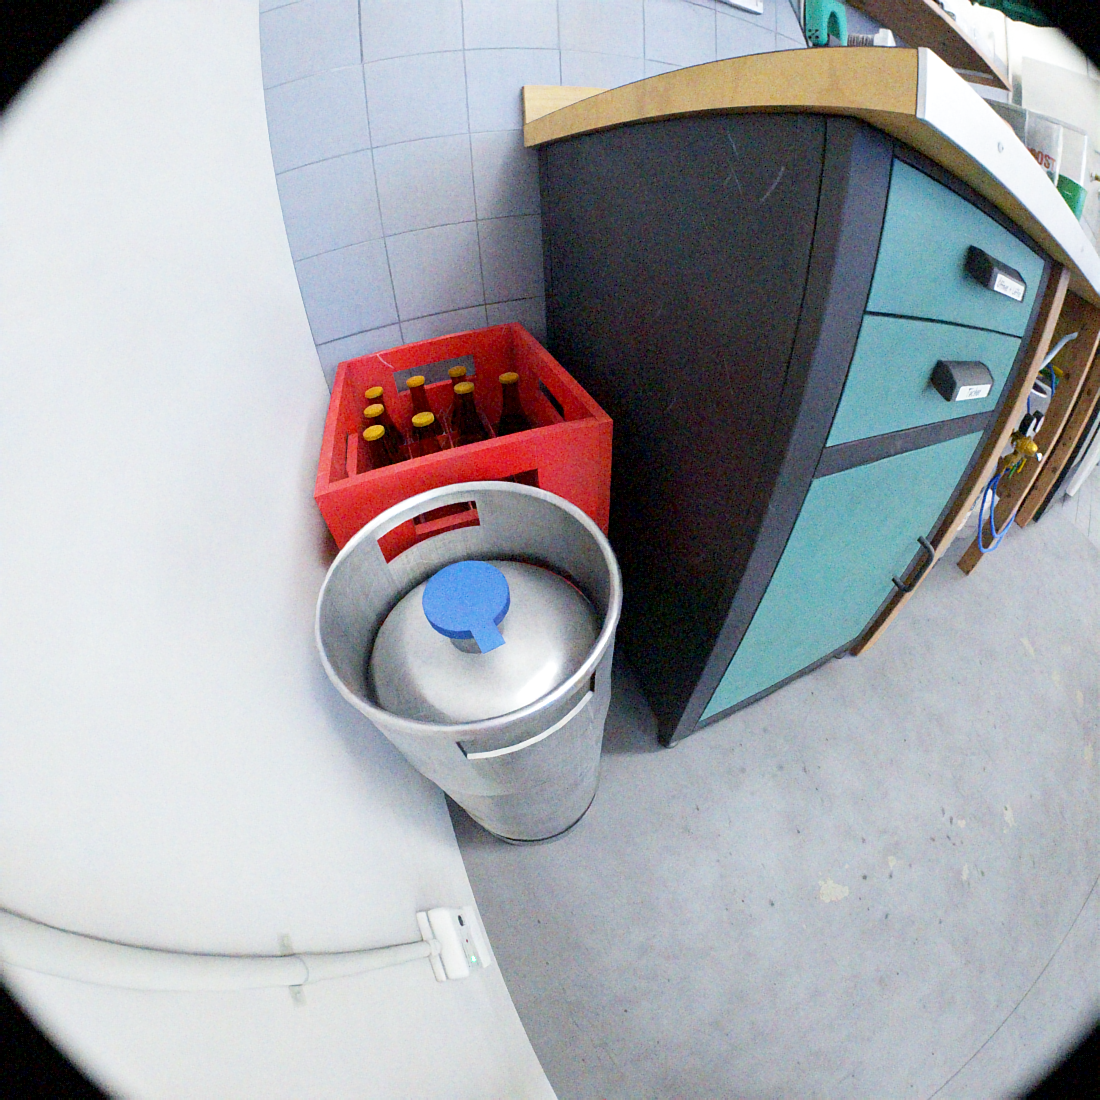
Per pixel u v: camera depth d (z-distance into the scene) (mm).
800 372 260
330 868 237
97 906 55
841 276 206
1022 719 673
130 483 154
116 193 106
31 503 82
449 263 625
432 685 340
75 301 99
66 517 104
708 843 637
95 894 57
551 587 418
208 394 254
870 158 150
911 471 404
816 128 155
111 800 89
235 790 177
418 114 431
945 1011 288
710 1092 308
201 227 224
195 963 73
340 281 575
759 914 535
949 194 172
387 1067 135
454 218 574
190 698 169
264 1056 72
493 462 449
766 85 153
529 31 369
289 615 340
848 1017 357
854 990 393
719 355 339
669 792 709
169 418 197
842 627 681
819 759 719
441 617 321
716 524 423
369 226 533
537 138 466
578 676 268
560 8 343
